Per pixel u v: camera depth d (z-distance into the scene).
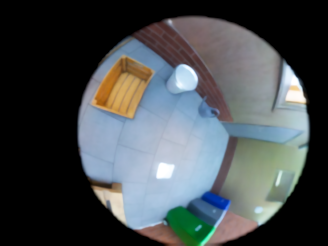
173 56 0.504
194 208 1.085
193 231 0.431
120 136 0.418
